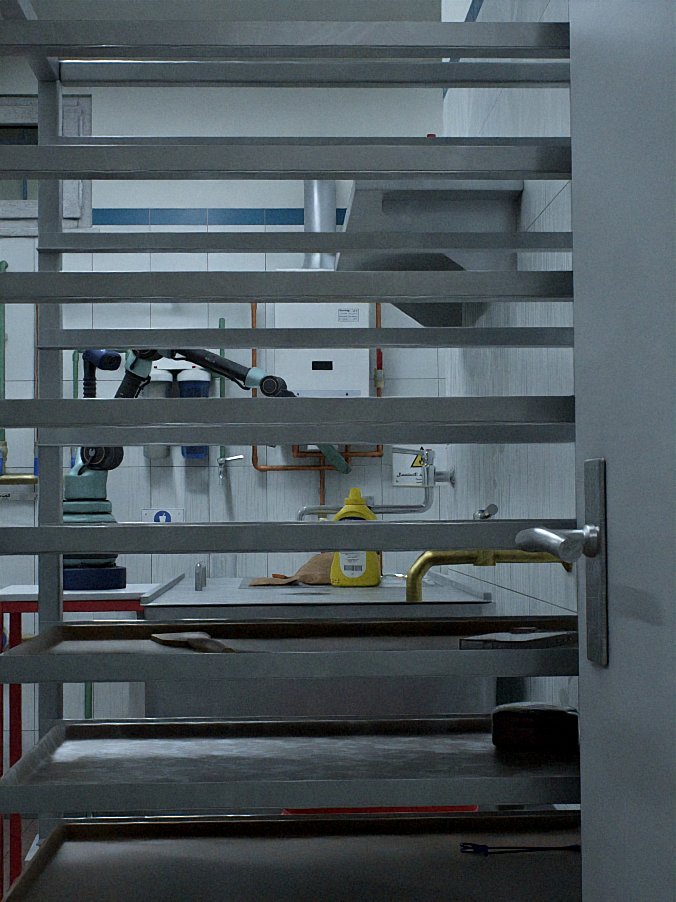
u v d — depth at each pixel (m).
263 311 5.299
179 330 1.729
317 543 1.315
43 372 1.722
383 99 5.345
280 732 1.701
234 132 5.319
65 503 3.294
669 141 0.959
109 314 5.277
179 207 5.301
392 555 5.286
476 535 1.321
